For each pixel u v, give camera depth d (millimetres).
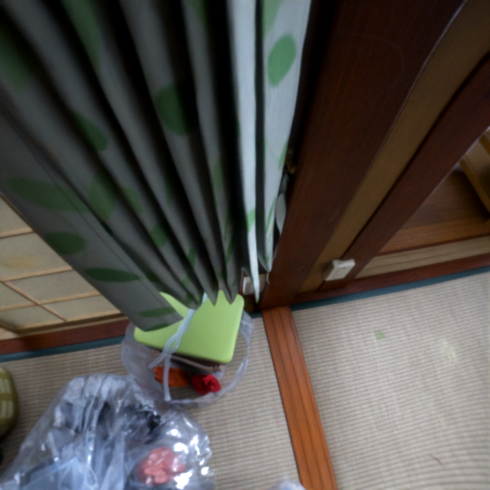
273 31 237
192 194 330
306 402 1153
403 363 1218
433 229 1486
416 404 1150
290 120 402
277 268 926
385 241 983
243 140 282
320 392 1170
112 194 328
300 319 1288
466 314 1306
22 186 300
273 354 1222
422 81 461
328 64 372
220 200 357
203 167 320
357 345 1247
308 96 446
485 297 1340
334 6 329
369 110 446
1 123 235
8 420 1052
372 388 1177
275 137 362
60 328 1249
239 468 1057
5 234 663
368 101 431
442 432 1108
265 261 713
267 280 922
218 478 1042
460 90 484
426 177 694
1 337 1224
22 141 249
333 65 371
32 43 169
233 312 880
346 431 1112
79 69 206
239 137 272
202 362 987
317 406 1150
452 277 1380
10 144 254
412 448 1085
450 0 333
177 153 273
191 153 288
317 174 559
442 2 331
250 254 498
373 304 1321
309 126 466
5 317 1095
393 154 613
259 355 1223
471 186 1610
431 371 1204
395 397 1162
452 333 1270
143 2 168
